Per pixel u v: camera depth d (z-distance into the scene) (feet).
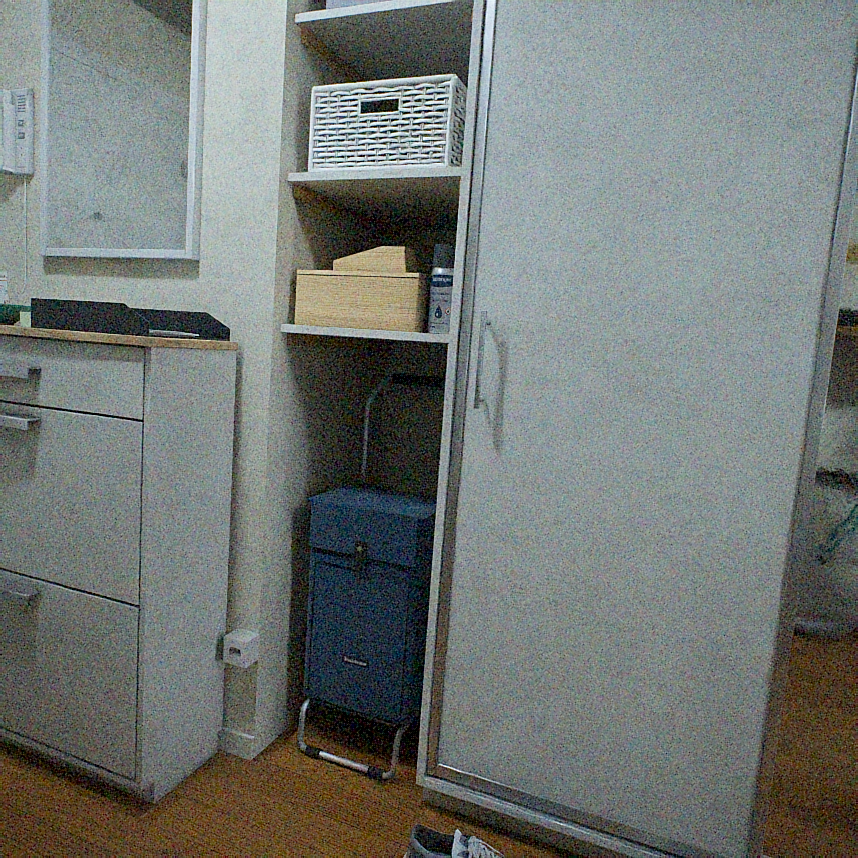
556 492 4.417
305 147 5.207
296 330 5.096
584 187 4.193
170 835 4.570
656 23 3.961
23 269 6.019
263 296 5.069
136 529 4.507
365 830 4.749
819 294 3.756
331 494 5.646
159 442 4.497
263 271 5.051
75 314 4.594
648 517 4.207
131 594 4.573
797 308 3.803
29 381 4.784
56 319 4.667
